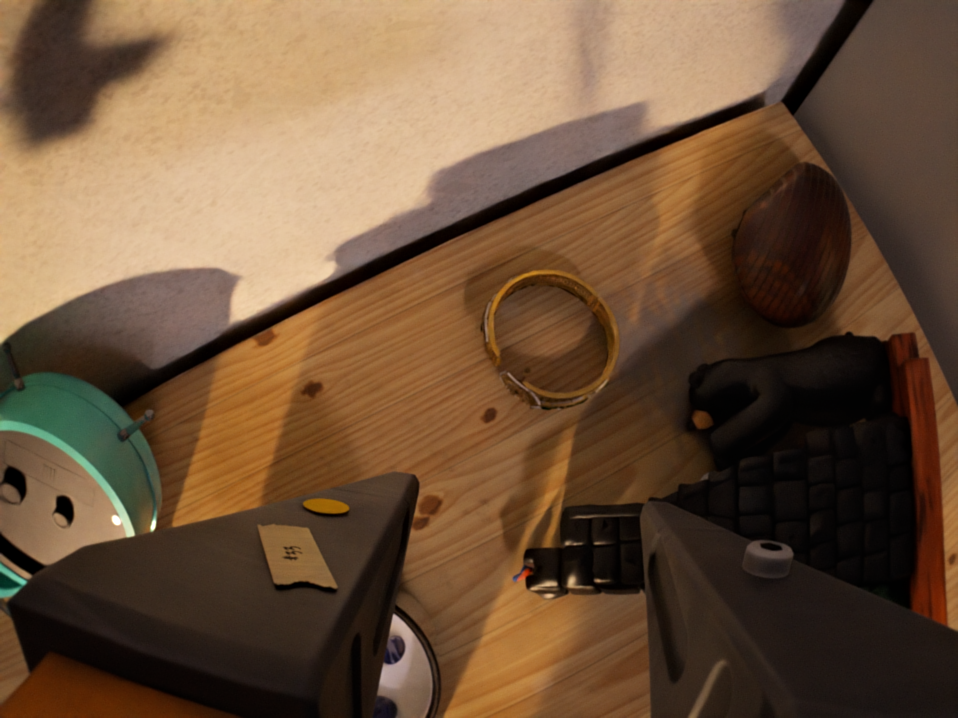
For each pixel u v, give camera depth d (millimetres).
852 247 403
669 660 71
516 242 392
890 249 424
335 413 361
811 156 420
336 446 357
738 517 293
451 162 338
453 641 331
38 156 179
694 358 377
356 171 302
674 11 293
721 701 53
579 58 300
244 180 262
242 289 346
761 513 288
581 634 335
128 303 293
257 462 352
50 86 158
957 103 306
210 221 275
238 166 252
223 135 229
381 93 257
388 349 372
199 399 360
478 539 347
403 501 87
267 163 261
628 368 374
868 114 383
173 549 56
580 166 419
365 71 239
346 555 64
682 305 385
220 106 214
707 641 60
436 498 352
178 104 201
